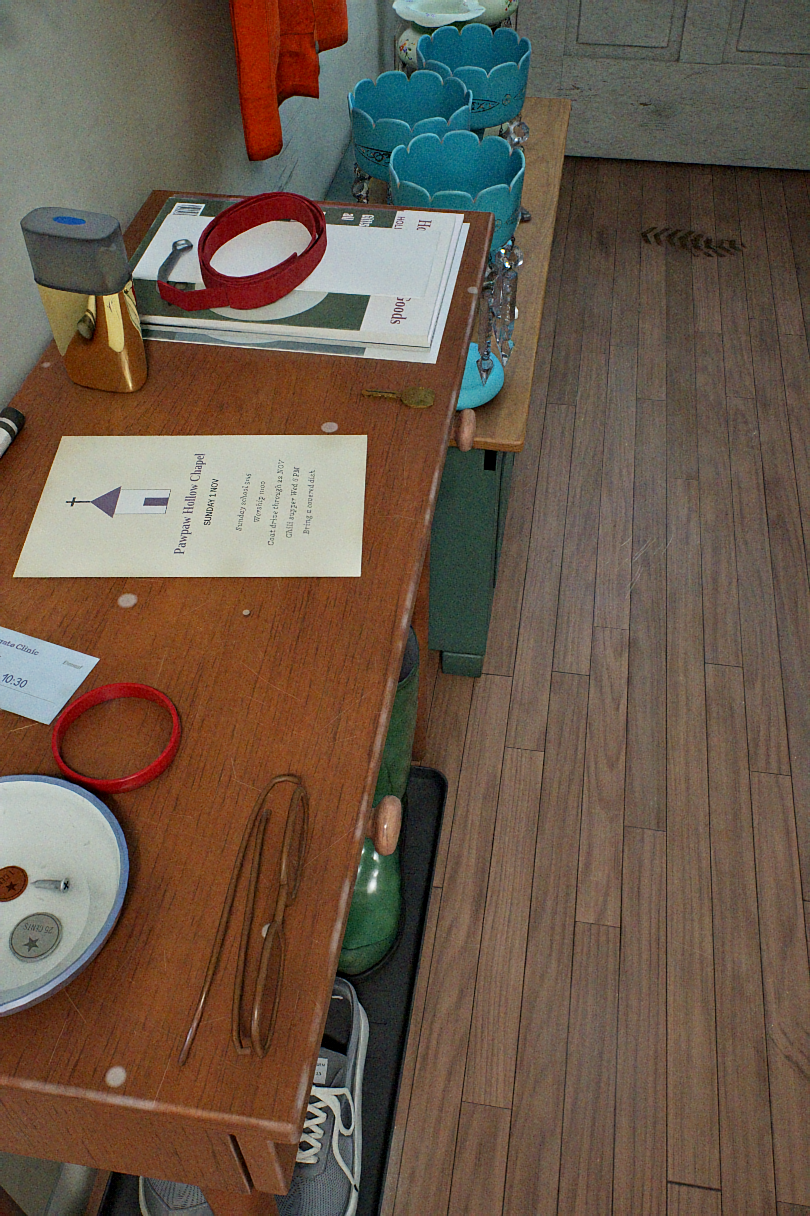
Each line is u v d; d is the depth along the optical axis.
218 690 0.618
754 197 2.672
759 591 1.769
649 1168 1.184
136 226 0.982
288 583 0.675
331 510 0.719
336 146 1.845
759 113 2.661
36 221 0.730
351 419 0.786
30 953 0.505
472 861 1.441
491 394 1.343
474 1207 1.160
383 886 1.341
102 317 0.758
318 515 0.716
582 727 1.587
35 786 0.538
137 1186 1.174
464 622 1.571
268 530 0.707
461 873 1.429
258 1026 0.453
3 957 0.505
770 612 1.737
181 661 0.633
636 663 1.669
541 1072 1.255
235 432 0.778
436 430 0.777
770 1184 1.172
